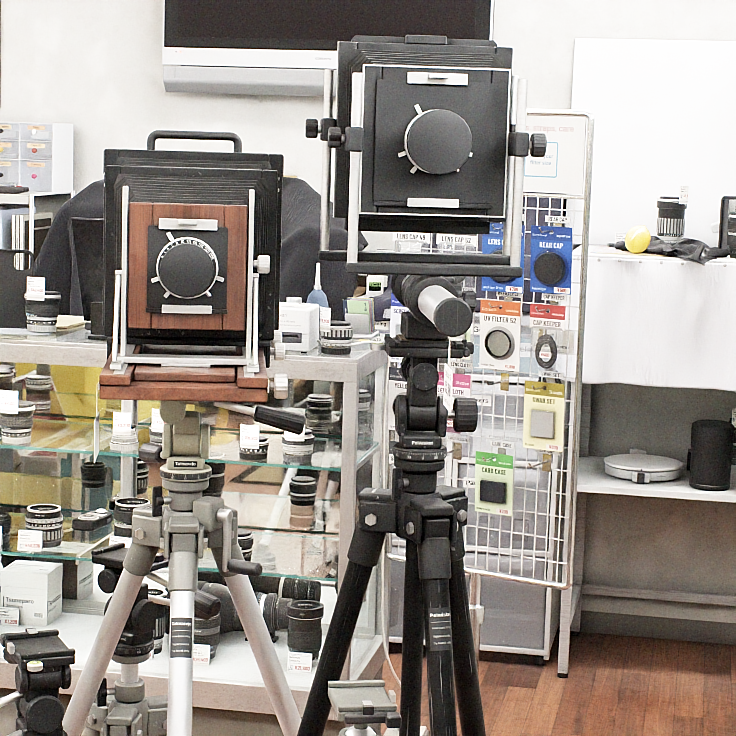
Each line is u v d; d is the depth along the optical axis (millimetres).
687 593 4666
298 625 3576
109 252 2268
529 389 3275
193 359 2096
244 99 4783
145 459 2303
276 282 2405
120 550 2404
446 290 1959
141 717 2381
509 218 2185
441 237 3323
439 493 2109
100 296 3591
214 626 3619
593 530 4741
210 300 2092
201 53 4692
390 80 1998
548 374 3281
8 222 4675
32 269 3605
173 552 2176
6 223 4662
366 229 2162
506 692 4240
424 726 3825
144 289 2086
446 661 2036
